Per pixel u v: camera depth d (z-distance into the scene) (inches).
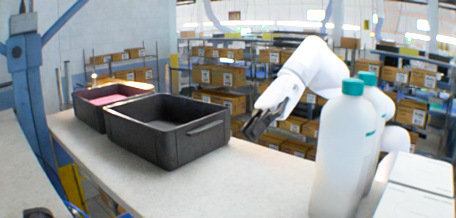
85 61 162.87
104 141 28.20
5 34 116.88
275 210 17.07
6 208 11.85
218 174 21.84
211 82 164.38
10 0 113.52
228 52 148.97
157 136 21.63
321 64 26.00
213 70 159.49
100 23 164.80
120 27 176.89
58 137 29.07
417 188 12.43
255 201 18.17
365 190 17.01
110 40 173.46
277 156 24.60
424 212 10.18
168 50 212.33
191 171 22.34
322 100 118.61
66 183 77.98
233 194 19.08
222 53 152.08
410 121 91.84
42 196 13.69
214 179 21.11
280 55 129.50
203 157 24.77
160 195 18.94
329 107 13.90
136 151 24.52
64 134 30.01
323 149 14.28
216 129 25.53
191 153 23.51
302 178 20.73
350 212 14.25
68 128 32.02
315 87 29.16
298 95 24.42
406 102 92.82
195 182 20.70
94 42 164.81
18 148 19.98
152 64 203.85
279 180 20.65
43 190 14.31
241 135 167.17
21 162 17.54
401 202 11.39
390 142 30.23
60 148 34.11
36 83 29.22
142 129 22.89
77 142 27.78
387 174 30.33
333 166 13.76
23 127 28.25
